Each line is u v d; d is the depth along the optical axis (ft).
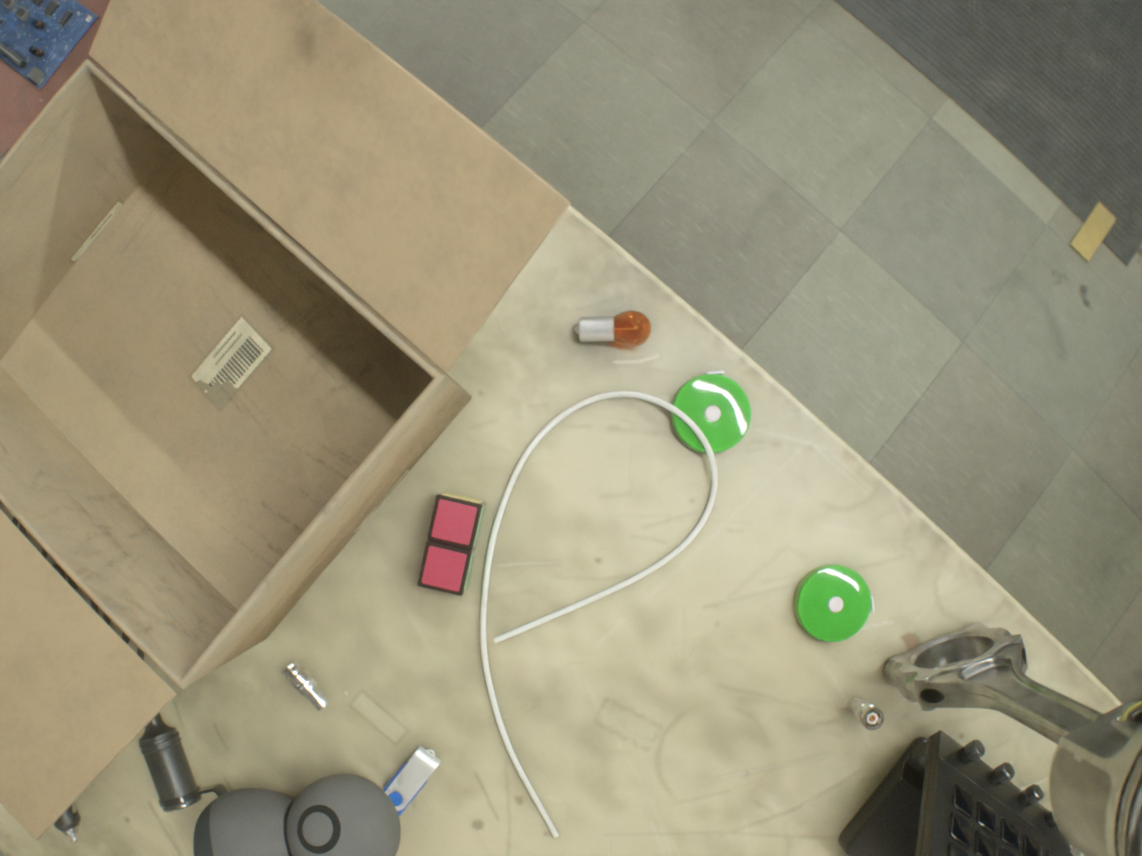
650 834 1.707
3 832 1.701
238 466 1.739
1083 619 4.706
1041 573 4.724
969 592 1.736
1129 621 4.704
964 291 4.822
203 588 1.677
